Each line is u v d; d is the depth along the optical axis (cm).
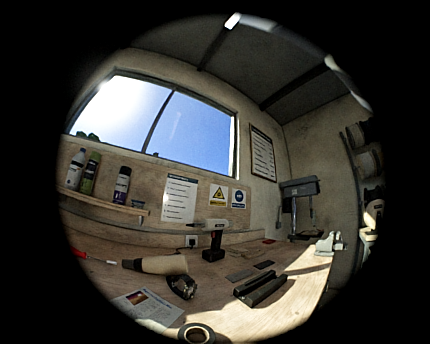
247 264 43.7
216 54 86.6
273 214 118.4
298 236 92.1
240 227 85.6
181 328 7.7
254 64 95.2
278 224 115.1
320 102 118.0
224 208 81.0
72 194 21.0
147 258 27.5
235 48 76.8
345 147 89.9
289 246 65.0
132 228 47.2
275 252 57.1
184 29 49.7
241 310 15.4
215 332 8.6
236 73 112.8
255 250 59.9
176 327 8.4
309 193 99.9
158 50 70.3
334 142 107.0
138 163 54.5
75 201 27.5
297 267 33.6
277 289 22.1
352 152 82.2
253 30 50.1
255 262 45.5
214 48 72.1
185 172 70.3
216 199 78.9
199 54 86.0
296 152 166.0
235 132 116.8
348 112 80.7
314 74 72.8
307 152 147.5
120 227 41.9
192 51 80.9
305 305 11.7
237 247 65.4
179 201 64.4
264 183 118.4
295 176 161.6
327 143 117.3
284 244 71.5
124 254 30.7
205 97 104.2
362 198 65.0
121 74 54.9
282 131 195.1
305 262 36.2
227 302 18.7
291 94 126.3
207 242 68.0
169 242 55.2
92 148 37.5
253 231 92.8
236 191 90.5
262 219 105.8
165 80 79.5
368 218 37.5
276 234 116.2
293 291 19.1
